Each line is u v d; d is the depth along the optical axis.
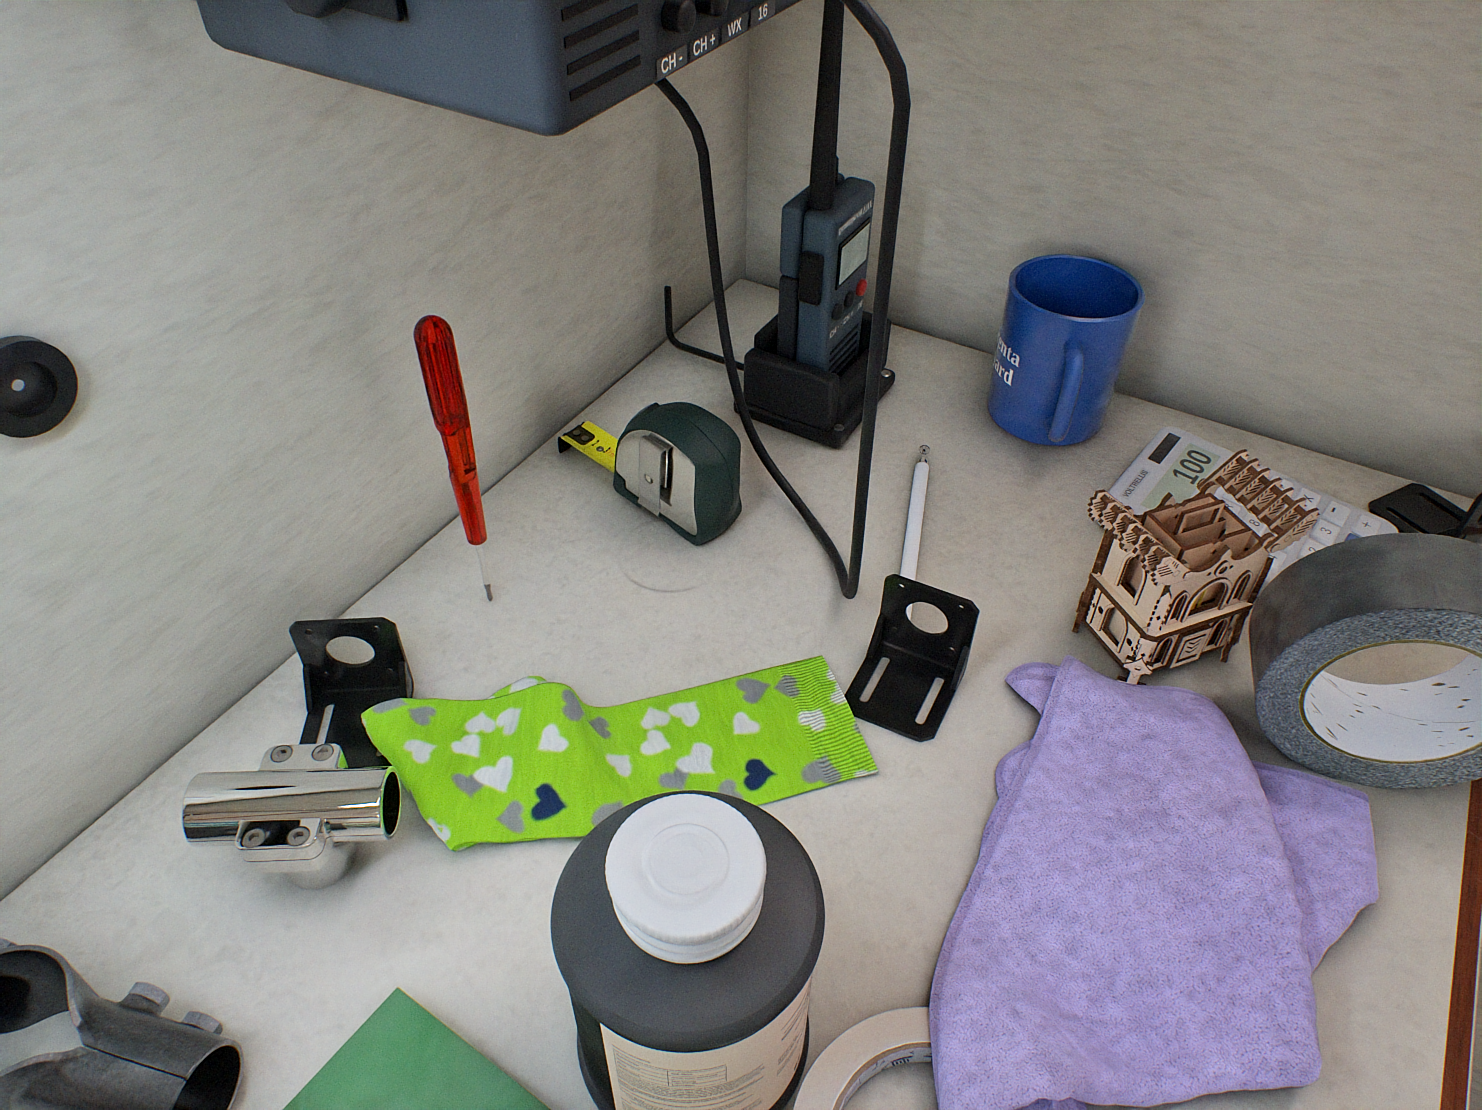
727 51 0.718
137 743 0.491
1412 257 0.611
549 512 0.640
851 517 0.640
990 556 0.617
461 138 0.533
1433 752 0.485
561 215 0.625
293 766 0.444
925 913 0.455
